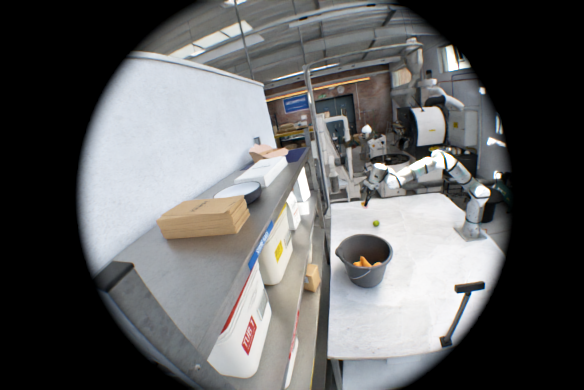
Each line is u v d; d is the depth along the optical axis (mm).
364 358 853
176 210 525
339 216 2125
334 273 1401
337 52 6116
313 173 1569
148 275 374
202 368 214
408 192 4016
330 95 9810
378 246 1313
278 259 773
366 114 9873
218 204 497
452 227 1538
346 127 3652
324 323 1379
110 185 501
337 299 1194
